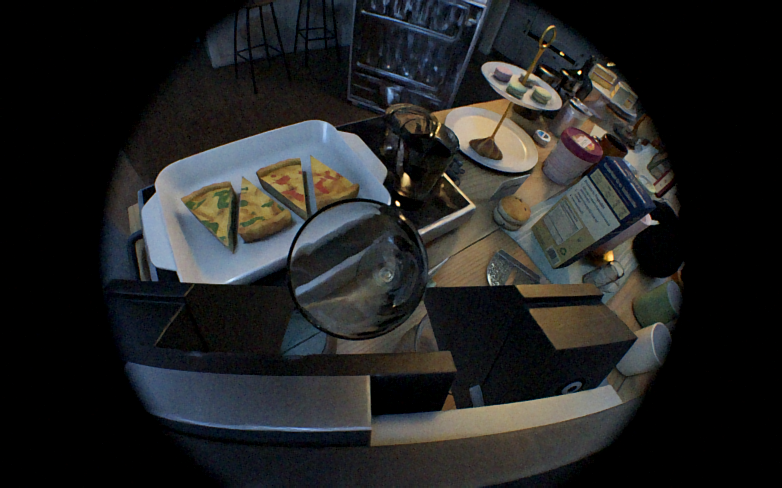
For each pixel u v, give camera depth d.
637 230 0.428
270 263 0.281
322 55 2.237
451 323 0.107
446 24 1.262
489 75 0.537
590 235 0.402
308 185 0.398
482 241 0.495
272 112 1.702
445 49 1.375
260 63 2.020
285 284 0.322
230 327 0.070
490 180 0.588
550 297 0.059
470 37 1.289
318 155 0.434
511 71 0.527
